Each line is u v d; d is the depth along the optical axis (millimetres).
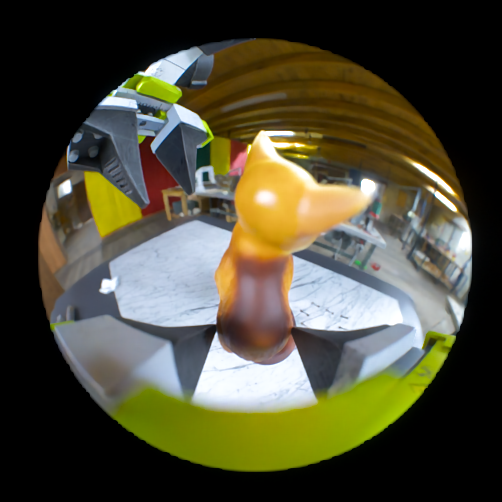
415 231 2013
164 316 216
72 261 1153
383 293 289
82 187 2488
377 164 3040
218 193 1594
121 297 221
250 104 1666
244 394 124
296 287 315
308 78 612
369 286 317
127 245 1887
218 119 2219
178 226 576
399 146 1132
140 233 2312
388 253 2356
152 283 280
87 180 1075
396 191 4136
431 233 2771
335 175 6203
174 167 76
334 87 572
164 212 3527
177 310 234
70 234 2372
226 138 4063
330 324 227
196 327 63
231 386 134
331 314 248
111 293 220
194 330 55
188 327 59
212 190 1853
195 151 78
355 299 279
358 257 2056
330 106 1069
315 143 3727
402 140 821
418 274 1662
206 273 334
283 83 838
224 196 1498
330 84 562
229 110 1929
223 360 169
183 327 57
